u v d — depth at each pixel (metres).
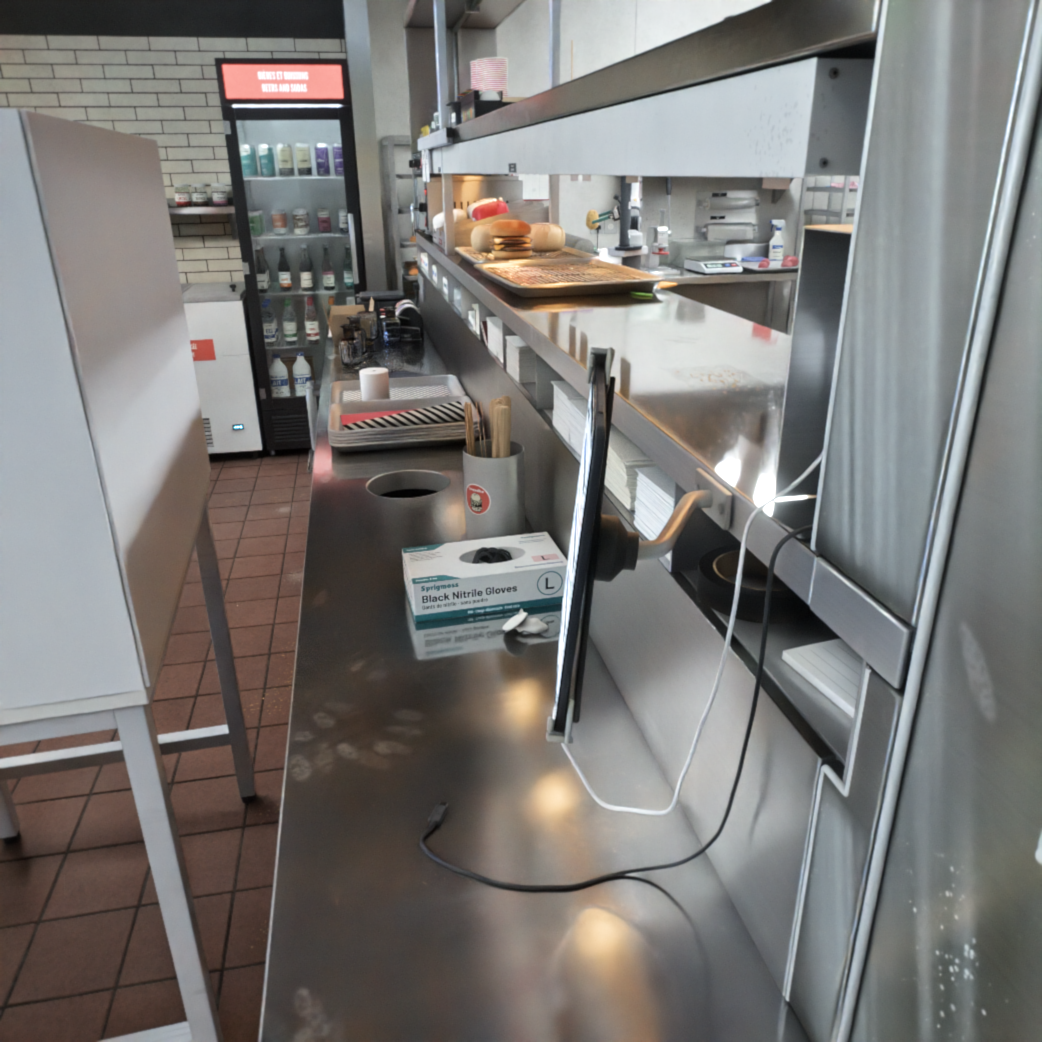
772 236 5.353
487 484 1.234
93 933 1.746
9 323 0.860
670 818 0.768
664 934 0.652
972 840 0.396
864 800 0.475
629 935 0.651
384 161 4.723
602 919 0.665
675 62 0.647
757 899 0.631
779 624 0.672
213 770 2.217
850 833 0.493
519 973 0.622
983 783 0.385
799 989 0.576
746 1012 0.591
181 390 1.537
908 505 0.414
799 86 0.489
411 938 0.651
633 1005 0.597
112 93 4.384
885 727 0.449
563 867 0.715
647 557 0.594
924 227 0.385
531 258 2.192
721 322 1.261
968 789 0.396
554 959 0.632
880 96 0.408
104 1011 1.582
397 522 1.423
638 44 4.779
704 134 0.621
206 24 4.347
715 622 0.677
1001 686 0.369
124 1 4.243
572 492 1.095
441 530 1.388
